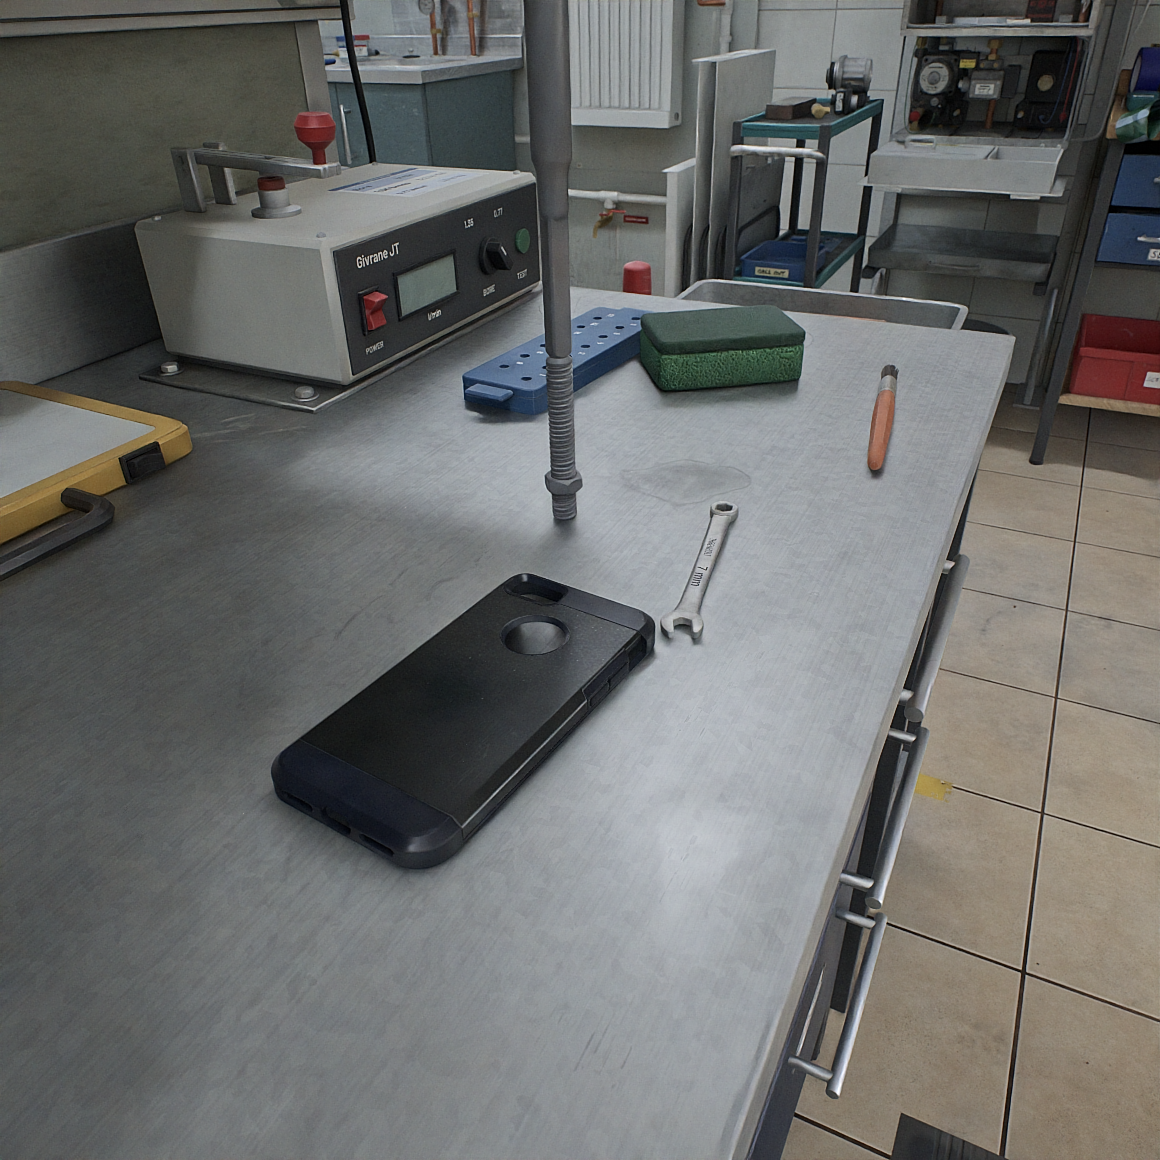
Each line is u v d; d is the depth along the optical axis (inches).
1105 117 97.15
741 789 11.79
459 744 11.92
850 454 20.06
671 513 17.99
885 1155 39.75
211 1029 9.21
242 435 21.63
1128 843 53.66
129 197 26.91
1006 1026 44.48
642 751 12.42
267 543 17.34
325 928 10.17
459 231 25.83
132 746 12.71
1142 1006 45.18
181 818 11.58
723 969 9.64
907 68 102.96
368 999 9.44
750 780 11.92
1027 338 111.54
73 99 24.83
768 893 10.44
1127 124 77.47
